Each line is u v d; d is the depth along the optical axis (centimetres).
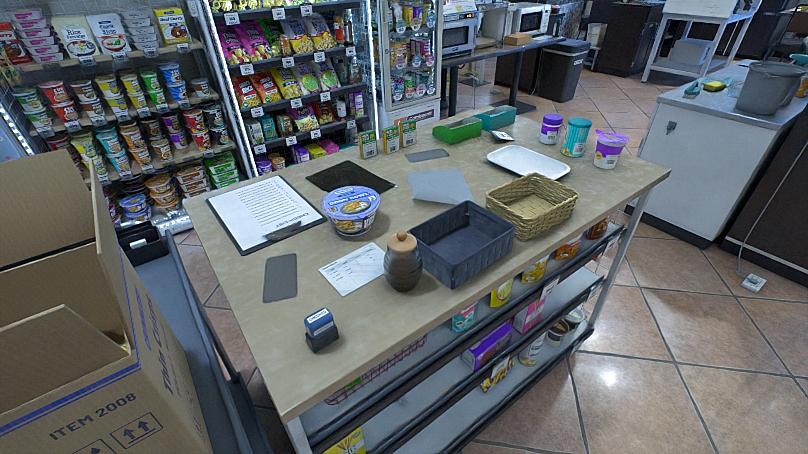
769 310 182.8
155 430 45.4
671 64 467.1
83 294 57.0
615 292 194.6
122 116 204.7
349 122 287.4
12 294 51.6
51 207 51.4
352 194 93.8
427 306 73.5
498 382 139.9
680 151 209.1
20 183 49.3
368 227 92.1
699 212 212.5
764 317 179.5
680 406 146.0
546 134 130.3
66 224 52.7
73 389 37.0
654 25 477.3
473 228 93.1
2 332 26.7
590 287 142.2
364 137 121.9
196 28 242.2
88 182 206.3
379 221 96.9
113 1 213.5
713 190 203.1
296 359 64.6
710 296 190.9
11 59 176.8
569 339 156.7
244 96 238.9
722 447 133.8
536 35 387.8
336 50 255.8
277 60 236.1
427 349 94.4
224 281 80.4
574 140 120.2
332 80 269.7
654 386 152.8
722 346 167.2
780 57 572.8
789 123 183.8
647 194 121.5
